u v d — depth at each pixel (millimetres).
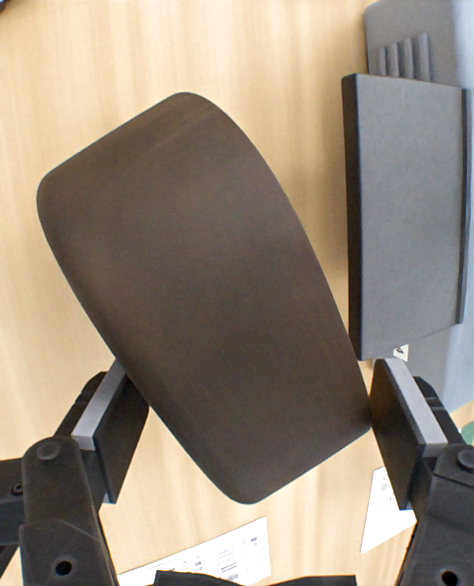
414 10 178
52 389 186
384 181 157
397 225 165
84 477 70
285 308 84
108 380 102
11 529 72
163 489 228
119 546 223
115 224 76
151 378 80
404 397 94
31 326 176
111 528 218
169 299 77
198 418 86
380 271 166
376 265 165
